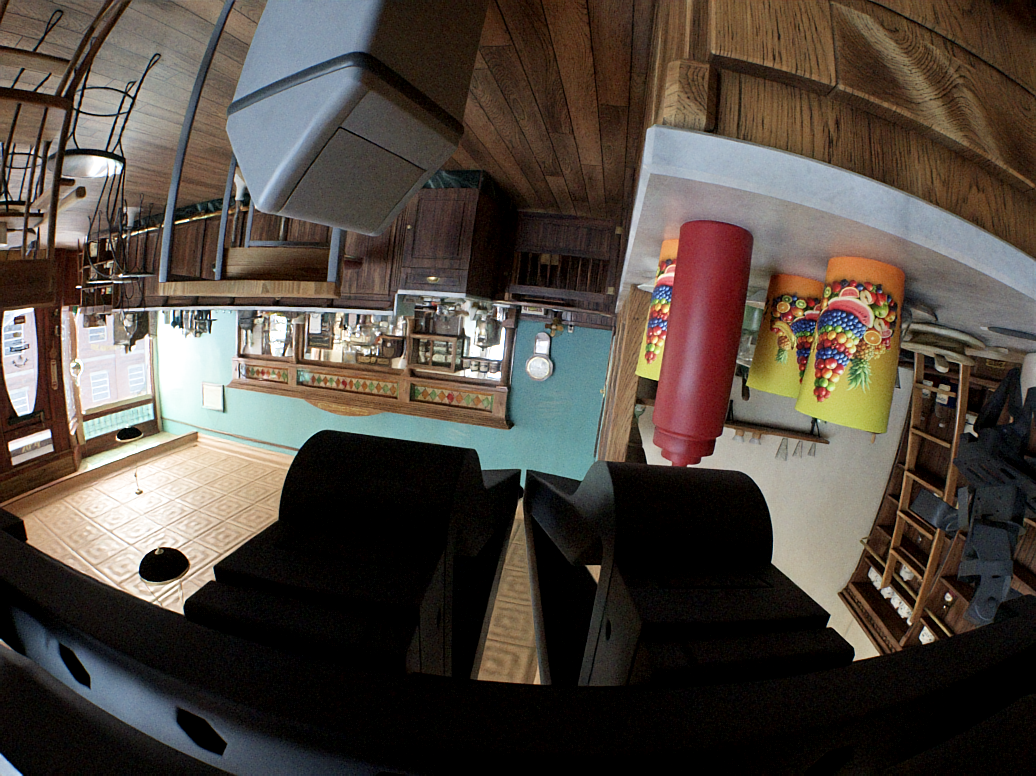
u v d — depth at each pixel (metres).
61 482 3.715
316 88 0.464
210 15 0.633
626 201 2.985
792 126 0.183
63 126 0.329
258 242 1.581
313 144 0.508
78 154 0.630
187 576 3.341
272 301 3.010
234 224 2.476
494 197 2.904
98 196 1.948
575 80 1.331
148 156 1.572
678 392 0.294
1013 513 0.223
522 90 1.448
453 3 0.554
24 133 0.287
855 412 0.266
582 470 5.987
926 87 0.143
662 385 0.307
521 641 3.630
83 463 4.729
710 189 0.203
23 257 0.353
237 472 5.934
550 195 3.080
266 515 4.910
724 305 0.272
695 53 0.181
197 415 6.698
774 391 0.408
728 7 0.152
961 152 0.159
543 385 5.757
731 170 0.186
